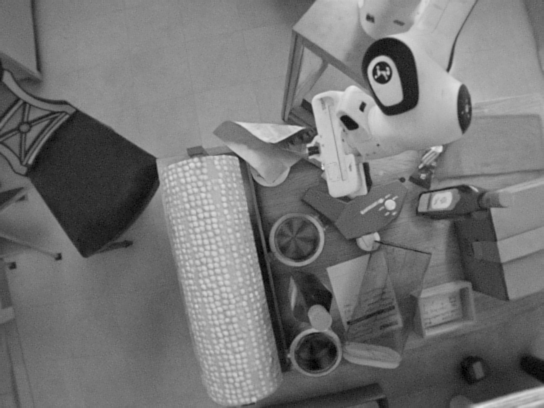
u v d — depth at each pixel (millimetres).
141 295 1647
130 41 1698
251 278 606
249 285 598
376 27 806
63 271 1651
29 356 1633
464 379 789
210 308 574
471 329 770
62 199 1143
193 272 583
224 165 605
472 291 774
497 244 618
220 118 1680
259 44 1695
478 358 779
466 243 739
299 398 804
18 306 1644
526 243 618
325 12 846
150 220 1661
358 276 775
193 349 1637
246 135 787
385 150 488
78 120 1173
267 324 621
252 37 1697
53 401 1624
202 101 1684
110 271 1652
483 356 807
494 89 1687
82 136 1154
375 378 806
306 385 806
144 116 1681
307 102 1443
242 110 1682
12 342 1636
